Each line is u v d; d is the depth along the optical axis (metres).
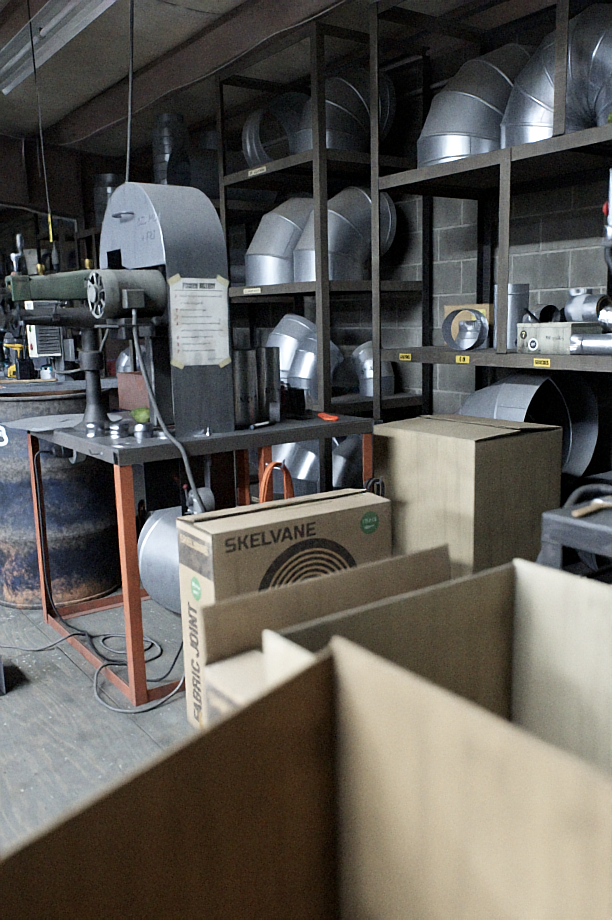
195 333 2.481
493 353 3.193
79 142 6.481
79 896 0.701
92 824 0.699
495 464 2.701
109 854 0.712
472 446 2.637
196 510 2.490
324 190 3.985
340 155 4.018
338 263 4.225
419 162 3.550
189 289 2.449
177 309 2.435
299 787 0.833
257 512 2.251
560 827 0.616
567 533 1.625
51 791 2.021
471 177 3.652
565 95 2.776
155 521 3.103
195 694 2.279
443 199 4.374
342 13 4.100
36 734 2.302
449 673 1.274
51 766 2.134
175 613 3.218
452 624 1.262
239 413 2.735
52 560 3.272
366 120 4.163
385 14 3.555
